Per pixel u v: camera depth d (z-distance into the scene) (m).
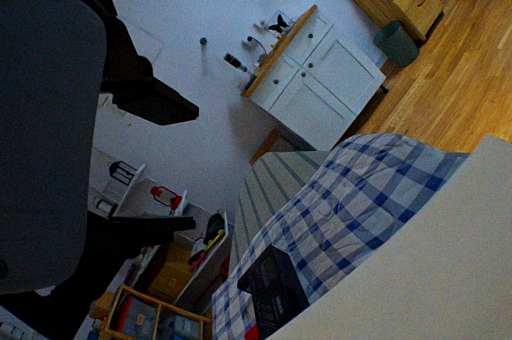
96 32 0.072
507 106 0.820
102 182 1.838
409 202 0.161
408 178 0.171
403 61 1.637
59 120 0.061
